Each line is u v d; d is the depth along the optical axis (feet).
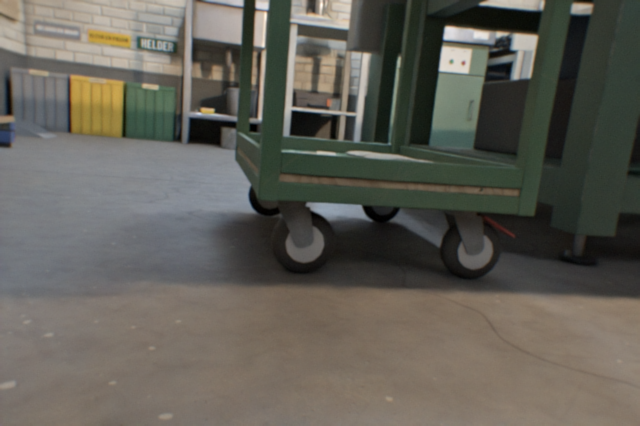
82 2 12.680
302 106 12.332
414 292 2.733
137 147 9.807
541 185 4.018
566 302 2.831
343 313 2.340
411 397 1.684
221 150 11.094
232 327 2.086
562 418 1.672
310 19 11.715
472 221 2.964
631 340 2.393
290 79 11.889
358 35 6.922
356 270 3.035
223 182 6.228
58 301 2.222
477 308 2.585
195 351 1.861
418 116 6.500
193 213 4.247
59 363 1.723
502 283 3.061
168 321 2.096
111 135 11.771
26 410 1.473
